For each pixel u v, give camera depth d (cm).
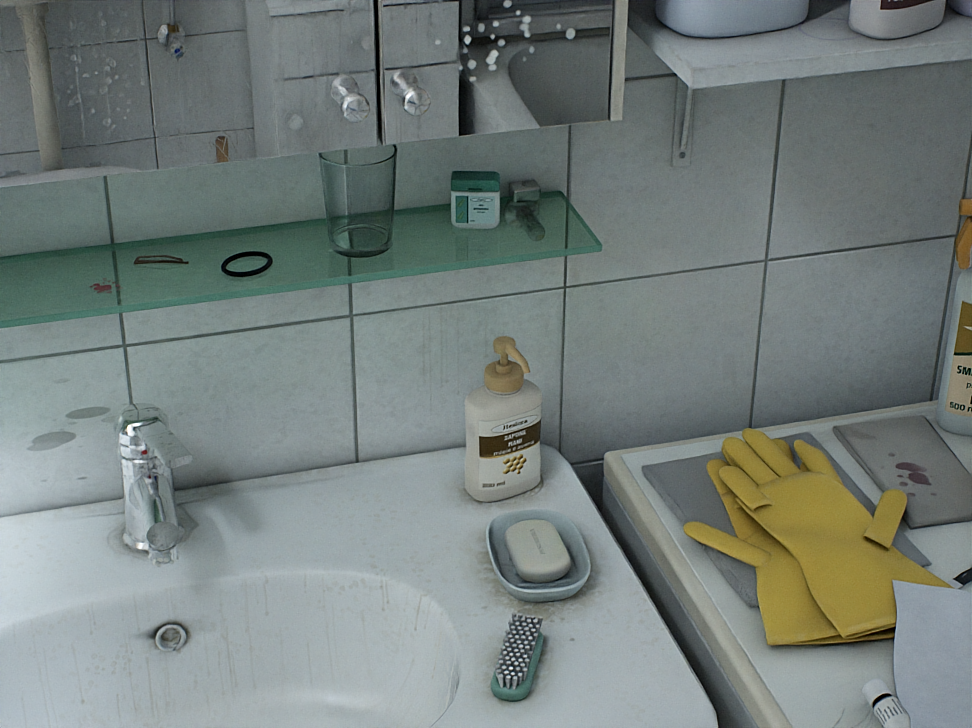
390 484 168.6
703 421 181.0
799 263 174.5
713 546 157.8
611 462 172.6
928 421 177.9
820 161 169.3
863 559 153.3
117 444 154.9
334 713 160.3
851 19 144.2
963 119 171.5
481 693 143.4
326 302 162.1
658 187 165.8
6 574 156.4
